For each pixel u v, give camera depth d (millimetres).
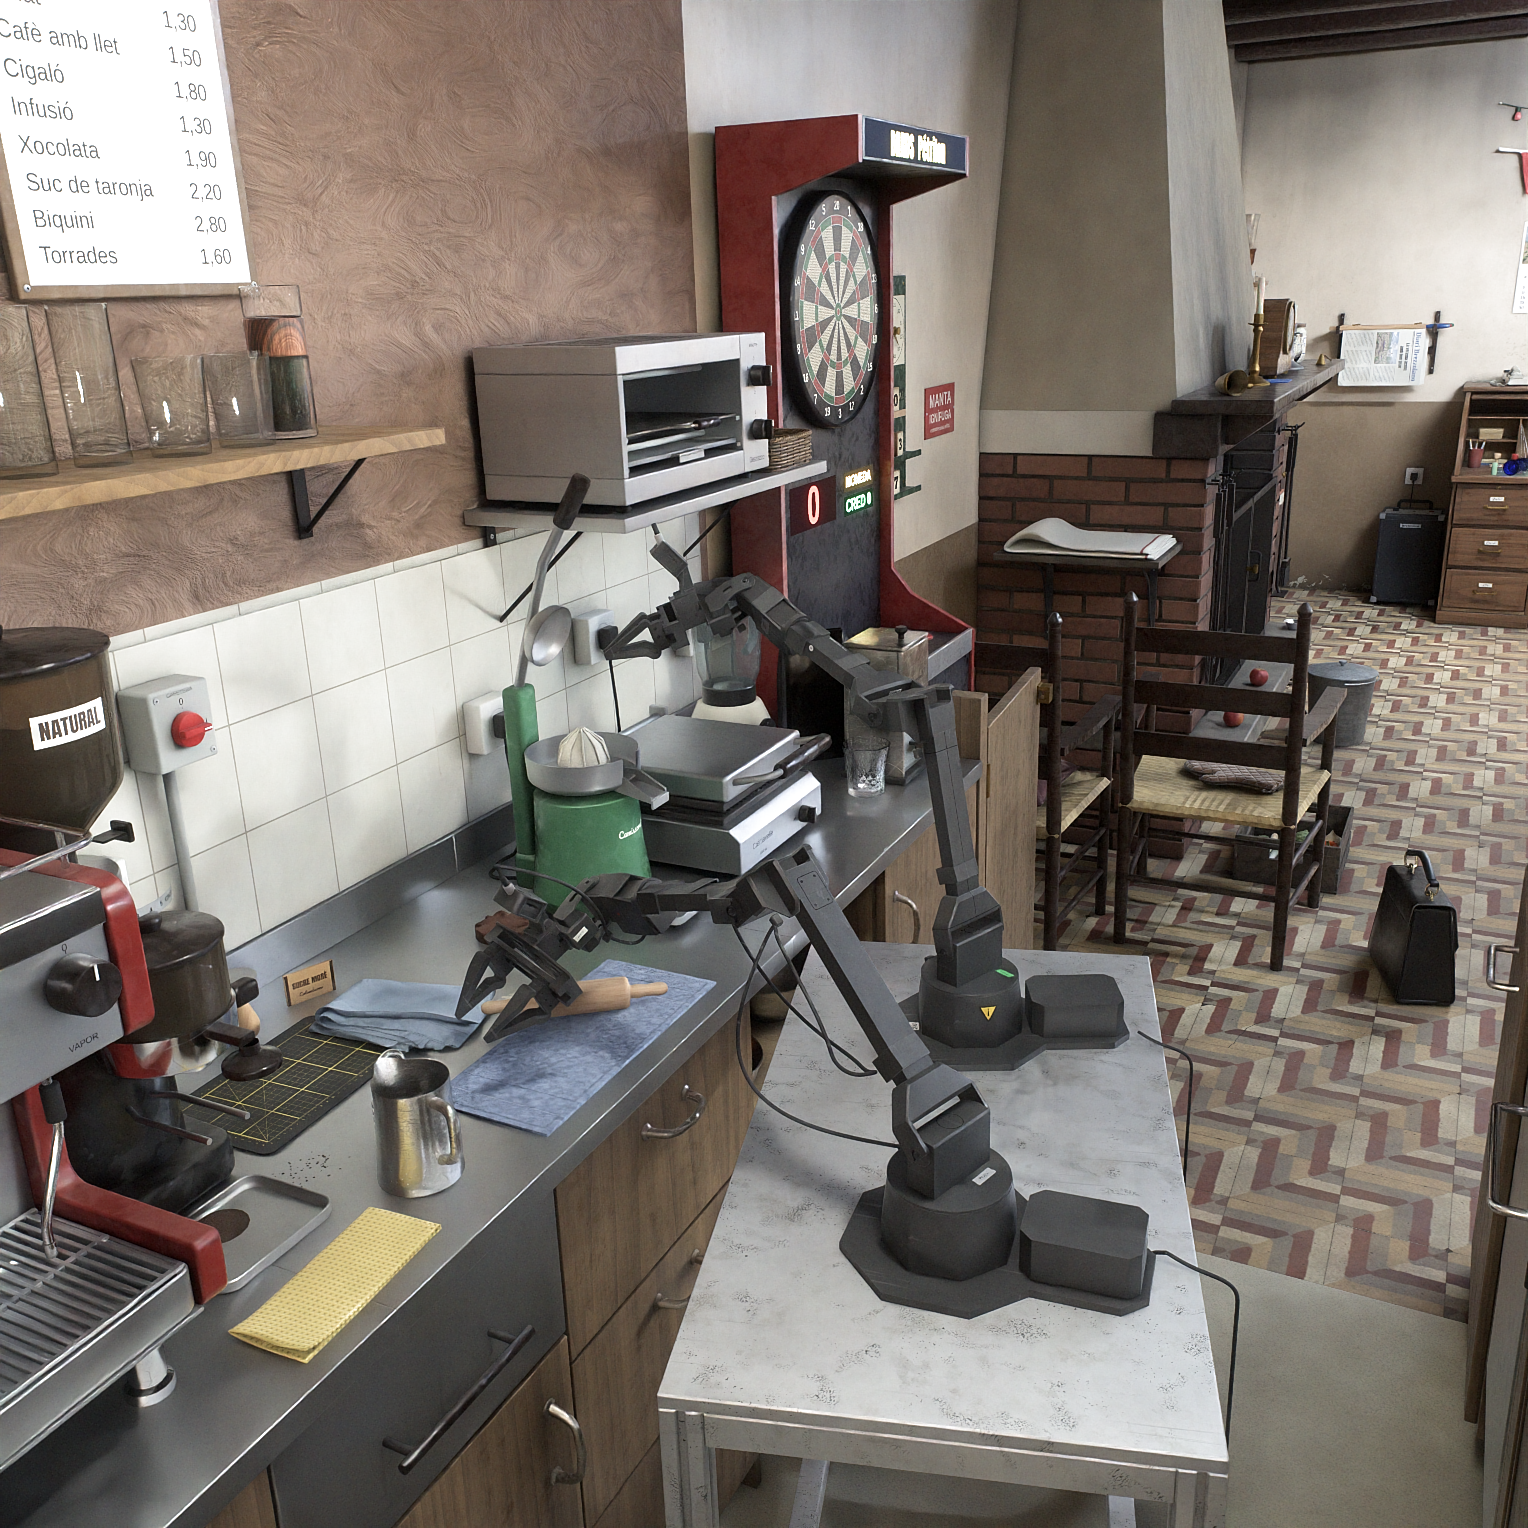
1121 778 3838
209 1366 1267
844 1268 1396
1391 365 7586
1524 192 7251
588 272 2471
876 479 3419
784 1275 1389
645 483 2171
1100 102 4188
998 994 1752
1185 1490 1178
